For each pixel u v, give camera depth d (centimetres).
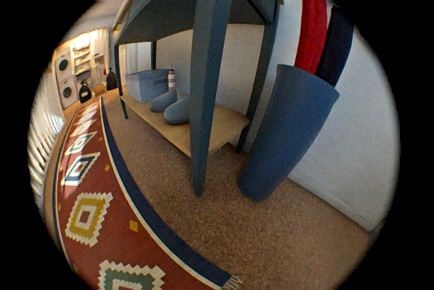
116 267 12.3
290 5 11.5
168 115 34.5
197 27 10.0
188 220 33.7
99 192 30.6
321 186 40.2
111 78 159.7
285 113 21.5
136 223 27.8
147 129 69.6
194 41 11.7
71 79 92.5
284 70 17.8
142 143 58.8
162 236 27.1
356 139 20.9
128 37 31.1
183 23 29.9
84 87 111.8
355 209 23.6
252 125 54.5
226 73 48.4
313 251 21.2
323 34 6.3
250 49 35.1
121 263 14.5
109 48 139.9
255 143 34.5
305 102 16.9
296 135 21.6
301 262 19.1
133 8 10.9
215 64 14.2
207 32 9.9
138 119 78.6
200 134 21.4
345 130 24.3
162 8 14.0
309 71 13.7
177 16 21.9
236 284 17.0
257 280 17.5
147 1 8.3
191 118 20.7
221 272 20.4
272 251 25.6
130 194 35.3
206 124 21.0
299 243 26.0
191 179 46.8
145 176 43.7
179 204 37.7
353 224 21.5
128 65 117.3
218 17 8.5
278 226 33.2
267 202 41.5
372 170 14.6
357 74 10.6
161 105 41.5
